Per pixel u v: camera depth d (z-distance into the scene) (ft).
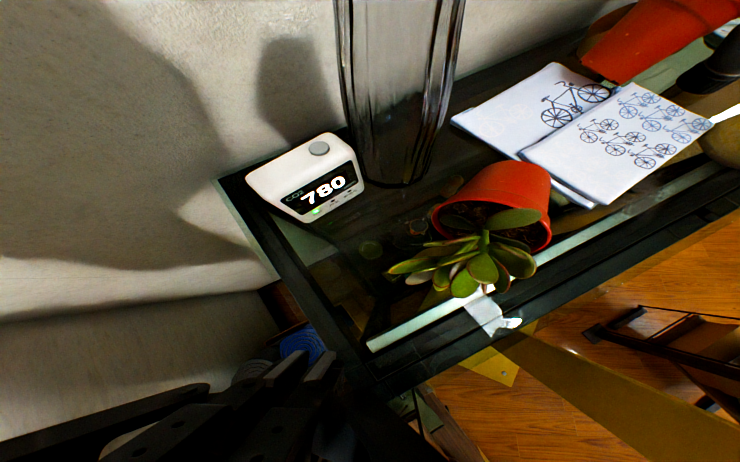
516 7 0.800
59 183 0.644
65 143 0.561
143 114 0.580
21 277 0.920
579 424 2.868
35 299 1.101
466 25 0.775
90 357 1.356
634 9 0.694
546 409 2.936
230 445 0.242
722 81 0.792
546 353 1.640
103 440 0.196
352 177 0.633
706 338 2.389
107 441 0.197
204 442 0.190
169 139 0.671
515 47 0.994
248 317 2.819
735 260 3.405
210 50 0.522
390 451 0.175
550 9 0.882
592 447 2.789
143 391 1.454
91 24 0.410
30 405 1.067
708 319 3.172
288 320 3.458
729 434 0.774
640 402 1.027
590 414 1.178
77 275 1.077
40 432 0.190
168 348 1.766
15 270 0.871
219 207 1.090
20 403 1.048
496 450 2.827
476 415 2.953
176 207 0.954
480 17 0.770
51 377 1.178
